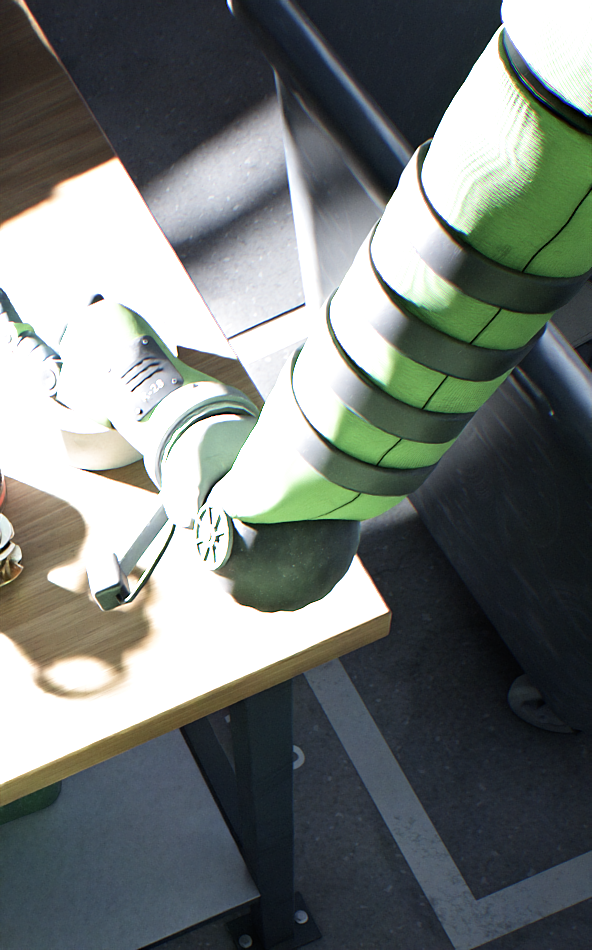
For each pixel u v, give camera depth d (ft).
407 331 1.724
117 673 2.944
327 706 5.828
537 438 4.034
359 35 4.847
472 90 1.567
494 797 5.536
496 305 1.656
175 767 5.016
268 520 2.069
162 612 2.979
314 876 5.559
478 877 5.426
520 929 5.317
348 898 5.497
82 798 5.042
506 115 1.516
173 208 7.047
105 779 5.053
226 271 6.824
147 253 3.369
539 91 1.484
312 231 5.125
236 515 2.105
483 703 5.698
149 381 2.427
